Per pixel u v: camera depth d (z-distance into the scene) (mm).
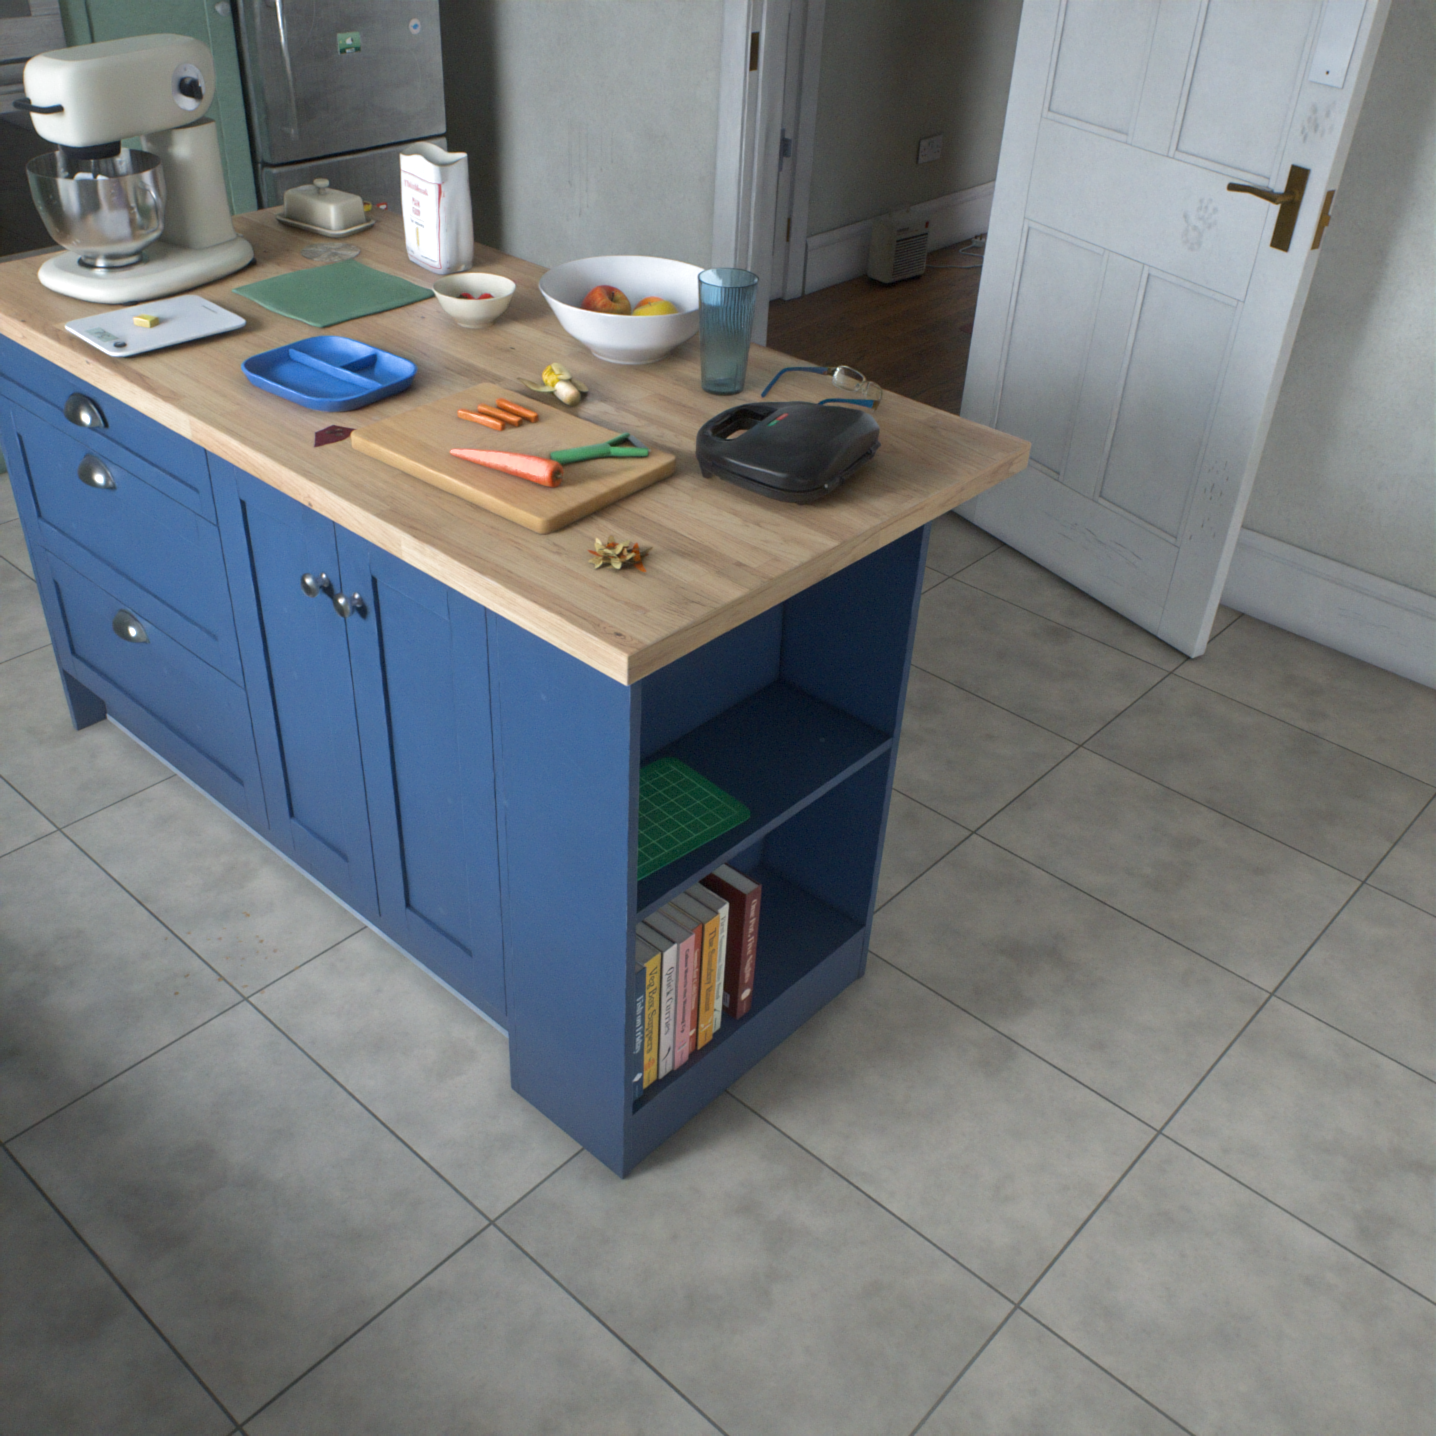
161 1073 2170
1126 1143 2144
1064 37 3088
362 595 1877
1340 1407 1818
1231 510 3059
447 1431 1741
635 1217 2000
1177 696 3153
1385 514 3164
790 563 1682
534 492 1755
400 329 2249
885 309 5152
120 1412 1742
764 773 2026
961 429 2027
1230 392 2977
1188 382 3069
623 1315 1877
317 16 3740
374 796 2090
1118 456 3294
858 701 2130
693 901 1997
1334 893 2634
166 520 2190
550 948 1919
